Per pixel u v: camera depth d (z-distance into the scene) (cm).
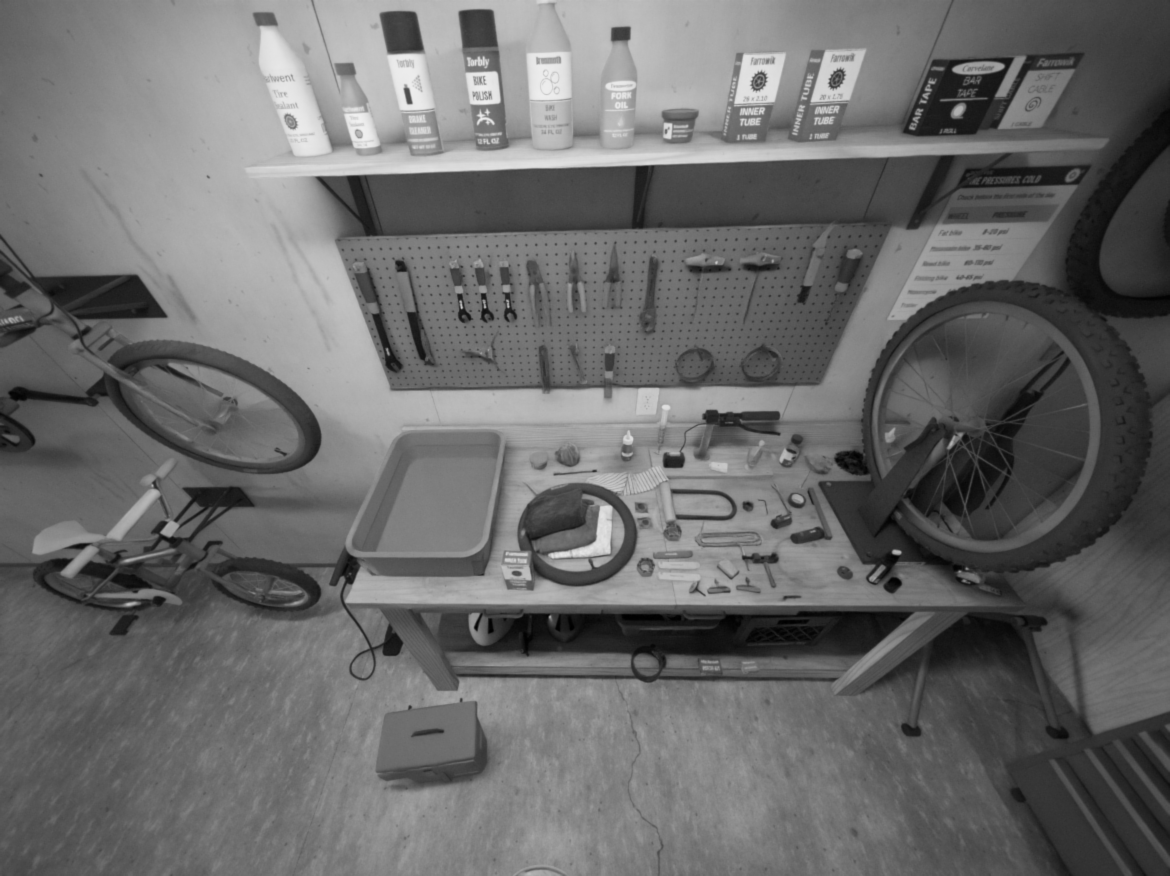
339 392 145.4
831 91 74.9
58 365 140.4
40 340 133.9
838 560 120.5
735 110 78.5
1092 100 89.1
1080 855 122.2
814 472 145.2
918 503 120.5
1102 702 157.1
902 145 75.3
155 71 89.1
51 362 139.5
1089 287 108.6
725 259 110.2
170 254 114.8
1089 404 74.6
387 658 190.1
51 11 83.3
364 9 82.2
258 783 158.6
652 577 118.4
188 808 154.0
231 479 177.6
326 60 87.3
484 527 114.9
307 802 154.1
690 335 125.2
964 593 112.2
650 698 175.1
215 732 171.2
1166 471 139.3
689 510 135.0
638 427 150.6
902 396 141.7
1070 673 167.3
